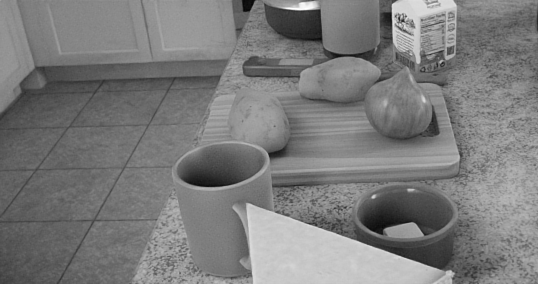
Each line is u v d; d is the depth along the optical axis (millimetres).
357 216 666
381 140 824
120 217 2456
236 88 1019
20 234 2424
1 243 2390
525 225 699
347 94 884
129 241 2335
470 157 812
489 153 815
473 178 775
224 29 3168
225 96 957
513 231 693
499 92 939
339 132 848
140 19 3186
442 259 645
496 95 933
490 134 851
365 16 1014
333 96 885
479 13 1182
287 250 520
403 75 800
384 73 990
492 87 953
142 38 3229
